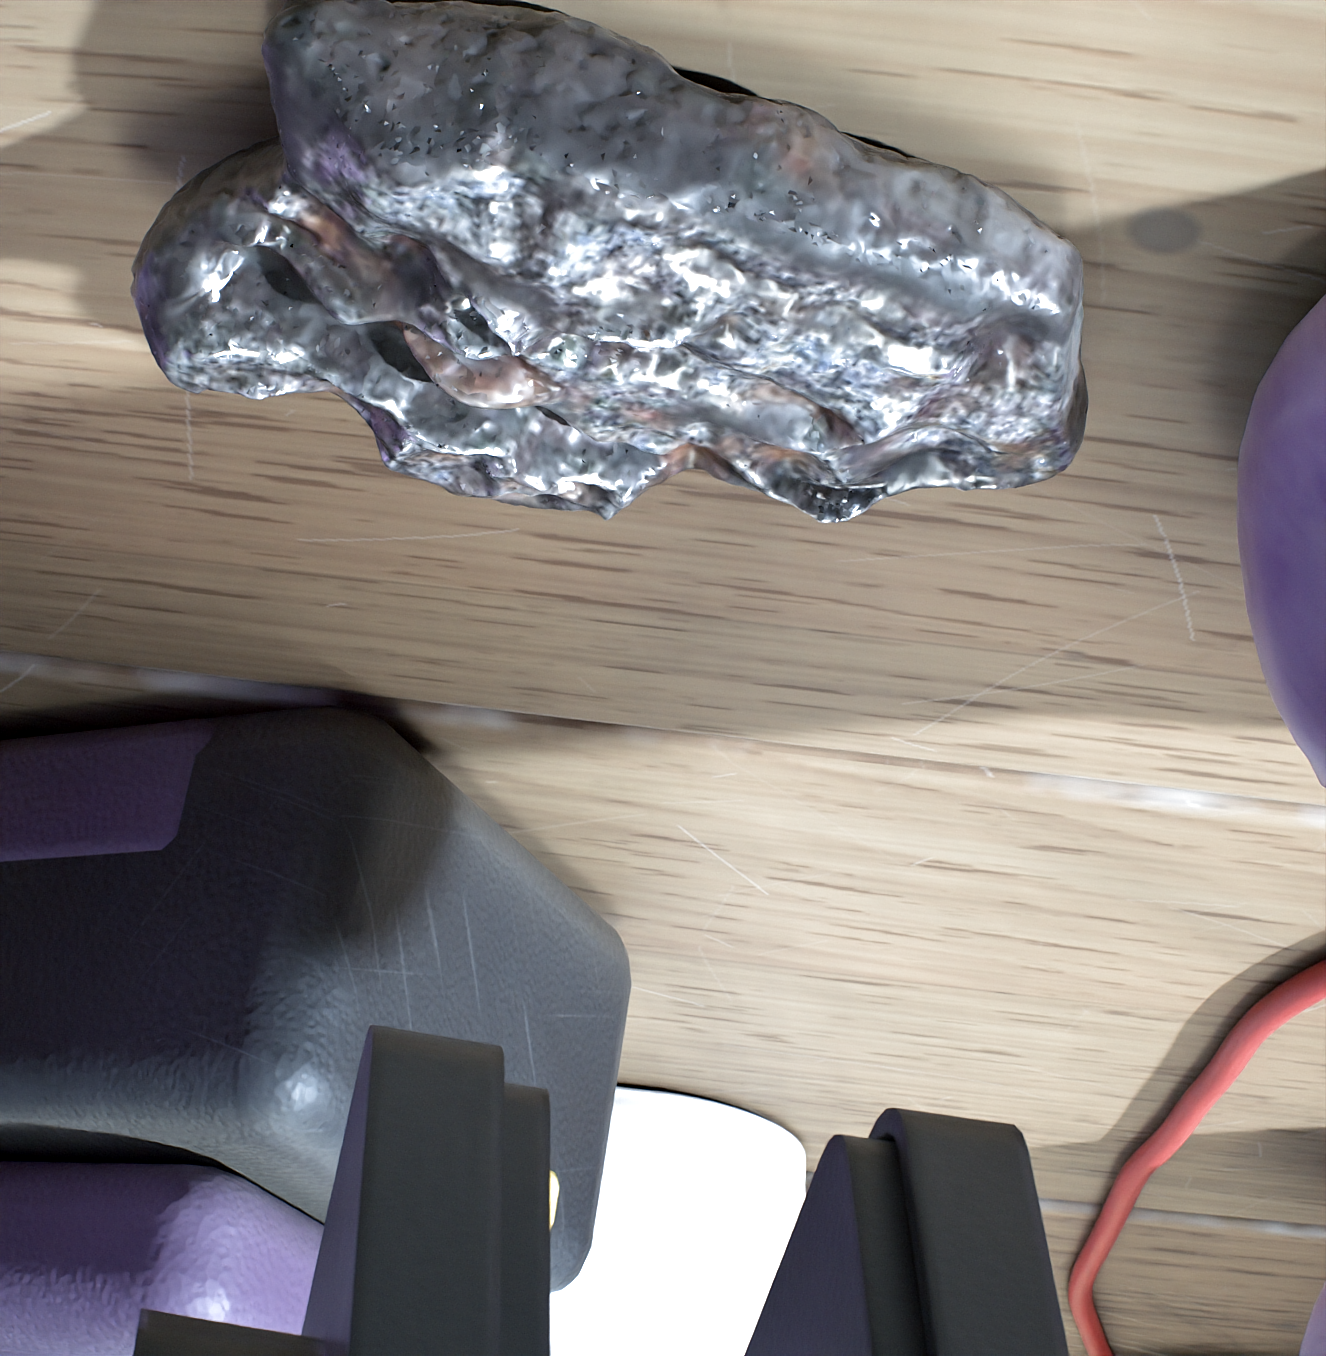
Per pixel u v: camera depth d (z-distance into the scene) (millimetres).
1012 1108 380
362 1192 89
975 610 252
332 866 274
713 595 257
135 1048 271
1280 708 208
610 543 250
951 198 185
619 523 247
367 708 291
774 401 197
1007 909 315
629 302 184
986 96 186
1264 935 312
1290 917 307
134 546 263
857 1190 97
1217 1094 350
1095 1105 374
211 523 257
